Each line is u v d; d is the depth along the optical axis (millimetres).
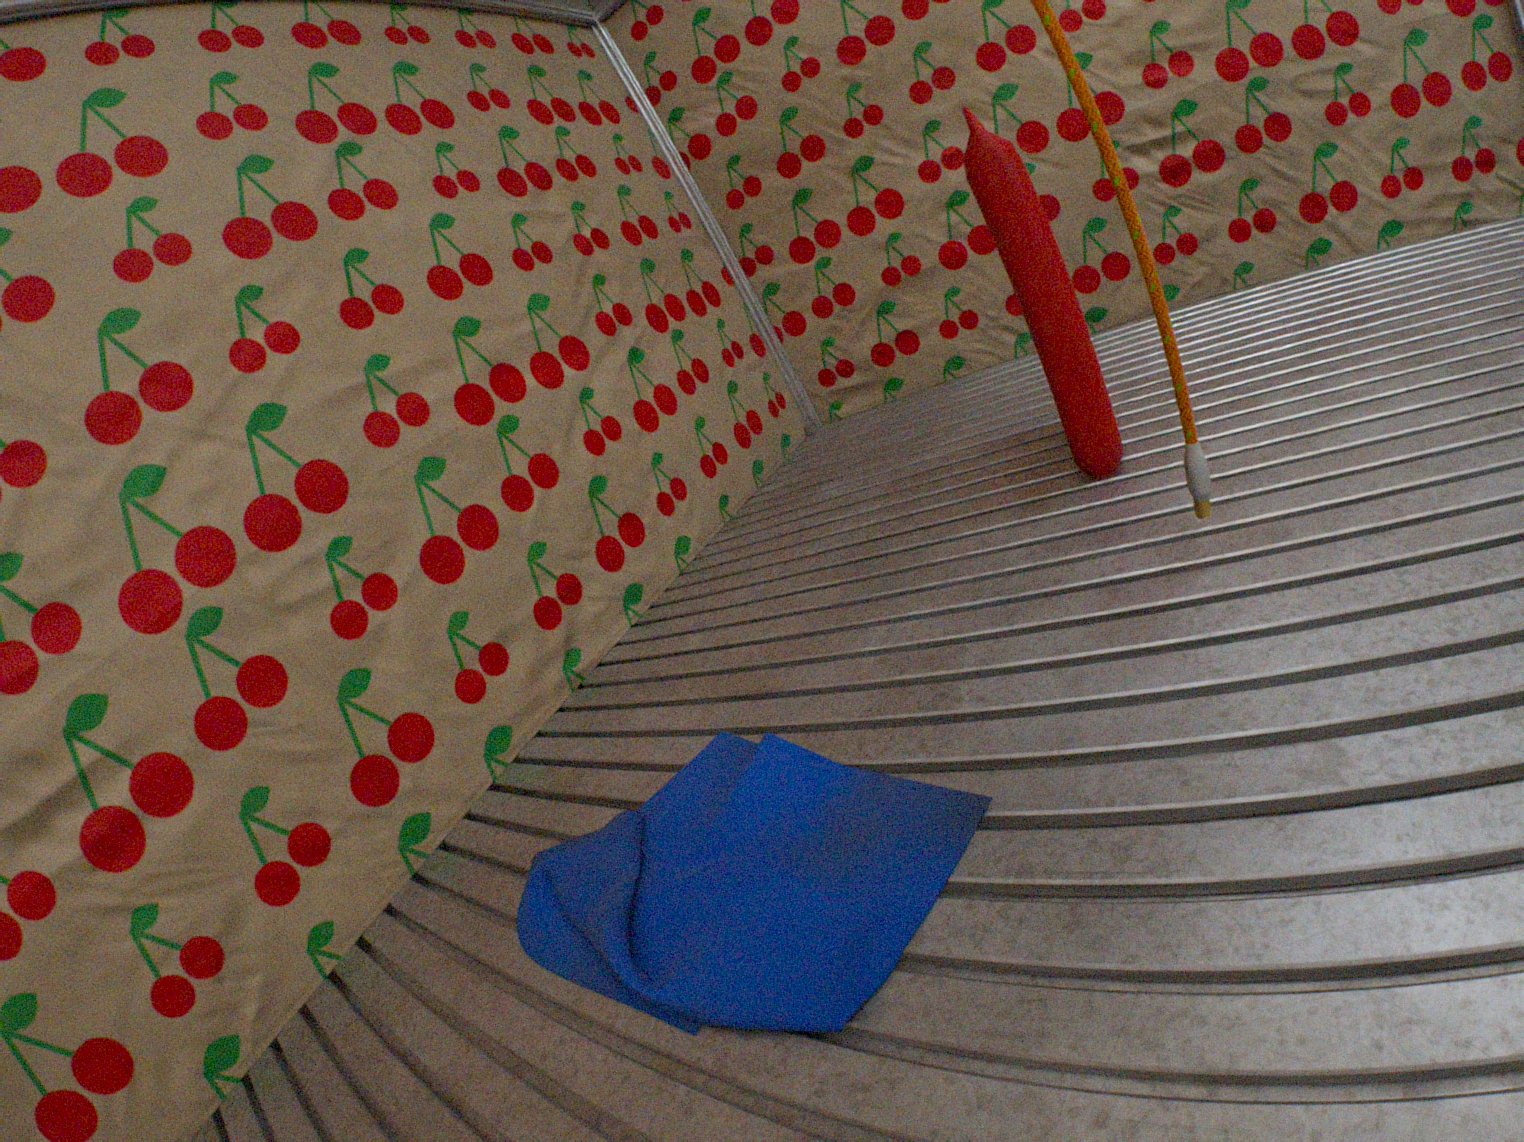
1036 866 229
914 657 400
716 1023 226
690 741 444
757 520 834
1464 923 110
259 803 373
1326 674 222
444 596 536
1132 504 415
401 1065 272
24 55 233
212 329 390
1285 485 335
